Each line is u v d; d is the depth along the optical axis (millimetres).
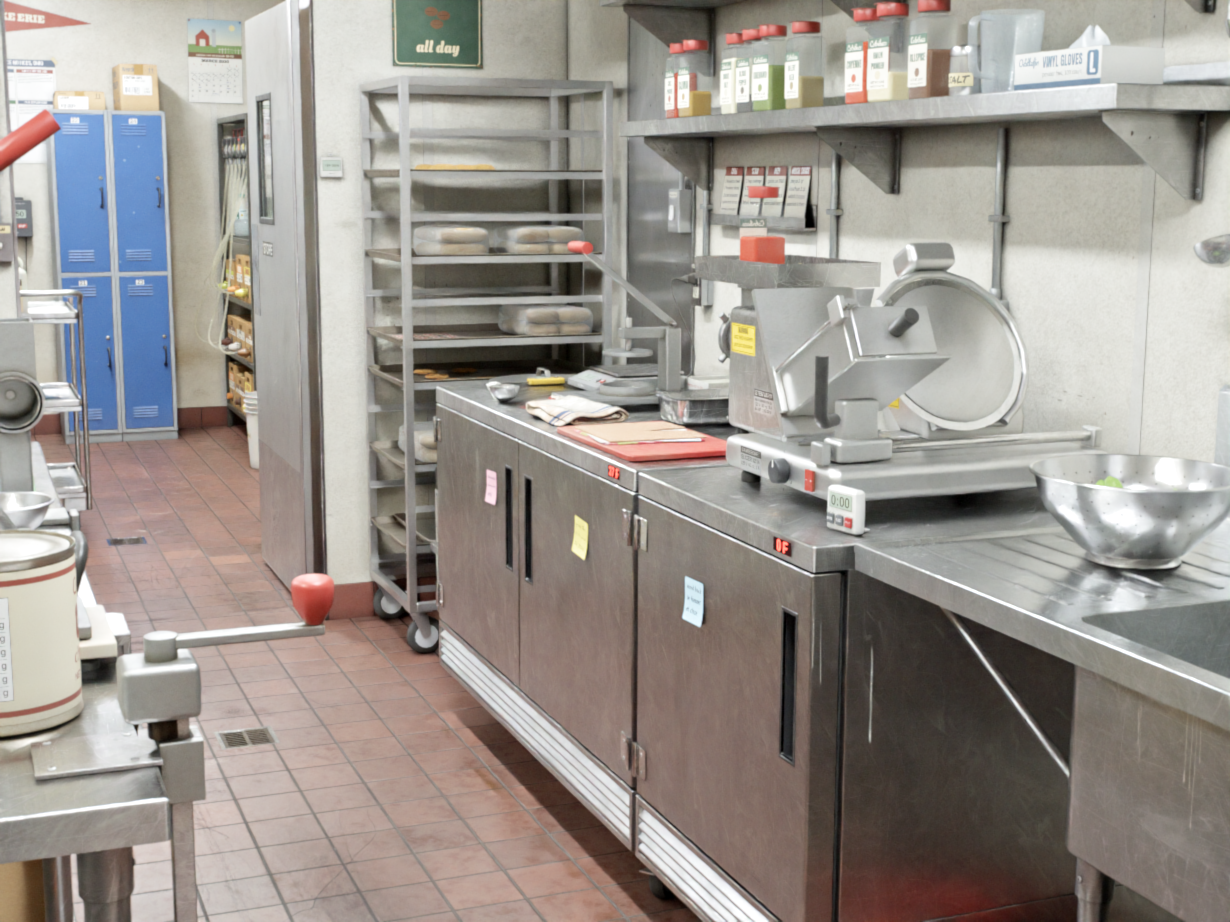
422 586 5126
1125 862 2053
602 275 5181
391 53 5346
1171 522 2319
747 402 3493
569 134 5074
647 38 4921
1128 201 2976
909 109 3179
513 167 5555
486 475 4090
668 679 3095
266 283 5957
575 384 4425
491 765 4192
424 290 5463
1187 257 2843
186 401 9800
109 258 9113
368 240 5370
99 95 9002
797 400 2852
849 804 2634
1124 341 3009
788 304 2977
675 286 4837
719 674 2882
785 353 2941
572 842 3708
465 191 5507
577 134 5083
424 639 5153
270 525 6166
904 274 3113
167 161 9549
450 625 4476
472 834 3750
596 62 5328
